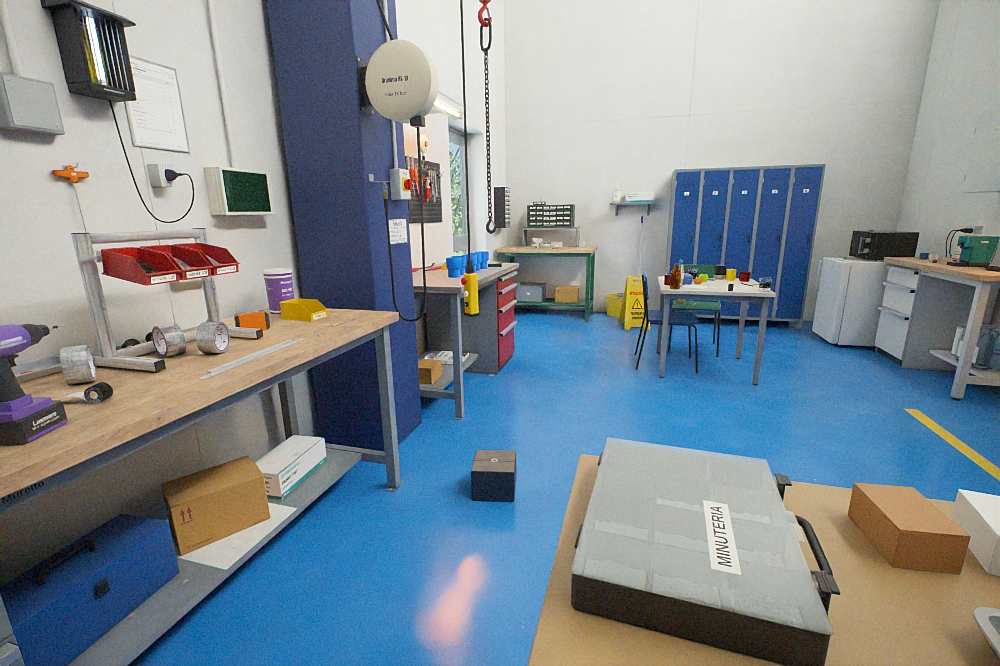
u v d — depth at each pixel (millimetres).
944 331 3829
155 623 1363
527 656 1438
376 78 2129
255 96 2220
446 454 2654
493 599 1652
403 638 1505
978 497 629
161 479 1877
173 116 1833
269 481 1938
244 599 1668
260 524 1793
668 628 490
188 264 1539
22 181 1405
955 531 564
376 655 1448
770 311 5341
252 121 2211
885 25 4840
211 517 1674
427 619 1574
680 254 5464
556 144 6035
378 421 2593
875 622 505
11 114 1334
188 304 1948
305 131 2290
